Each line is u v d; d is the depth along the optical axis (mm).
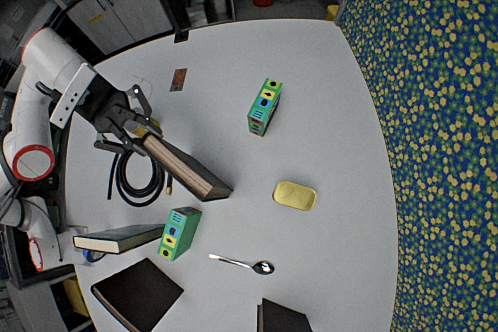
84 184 505
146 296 321
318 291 447
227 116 540
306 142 525
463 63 174
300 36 601
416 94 346
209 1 1562
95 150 528
